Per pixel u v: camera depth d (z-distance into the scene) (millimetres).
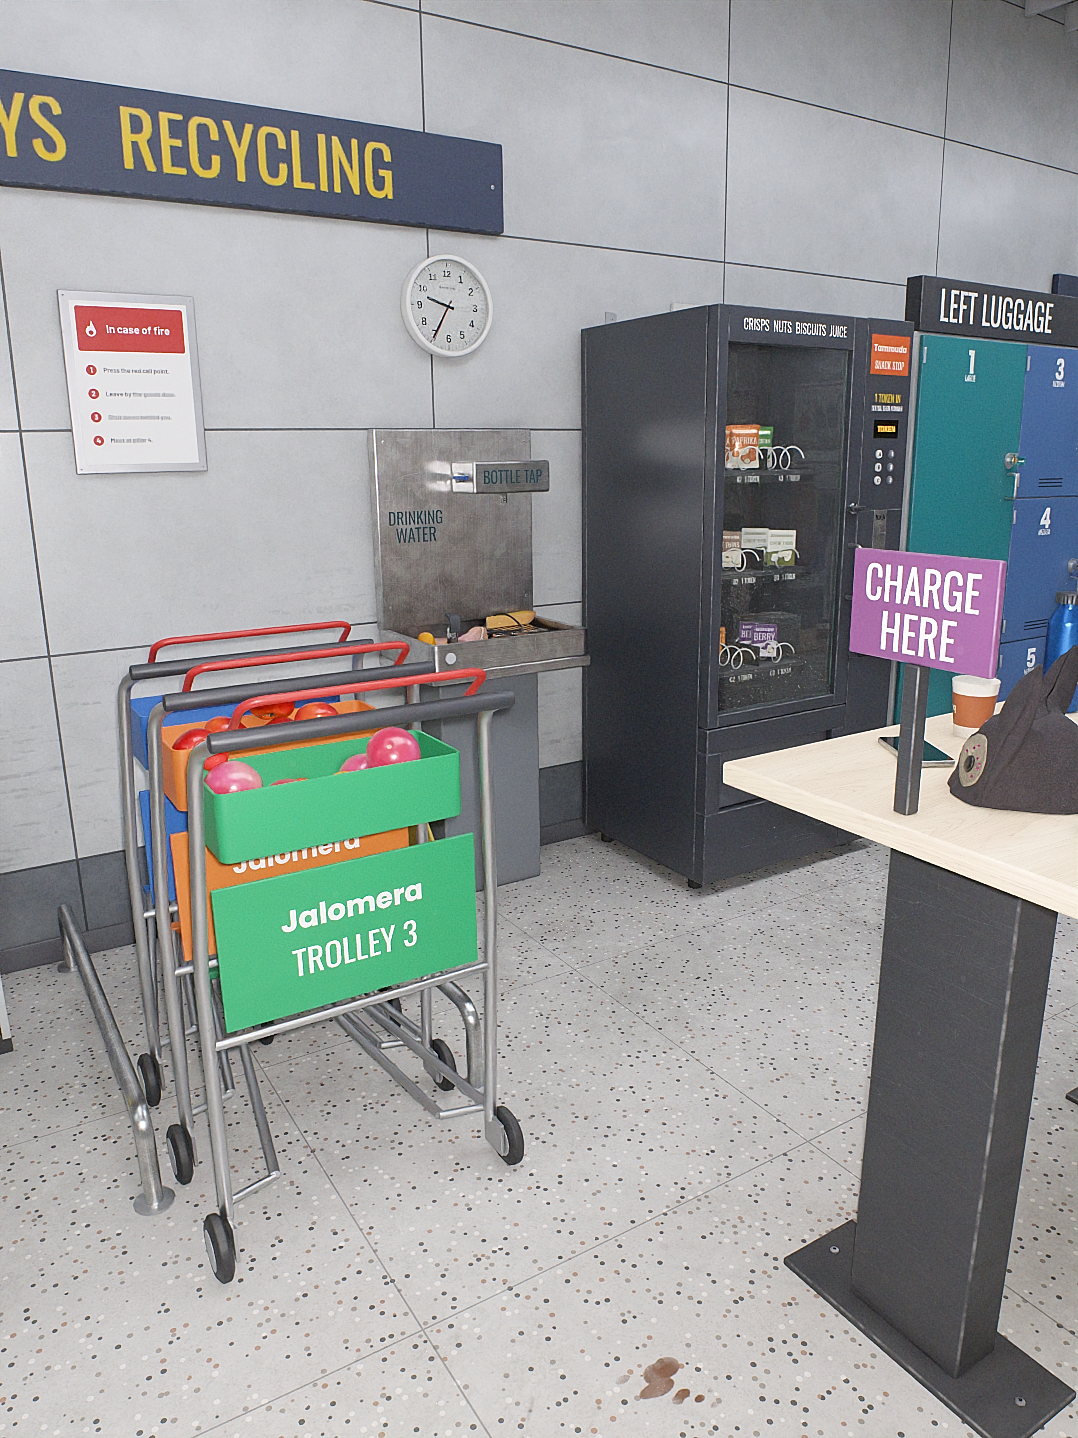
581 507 3574
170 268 2714
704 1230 1887
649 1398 1541
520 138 3163
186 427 2807
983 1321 1545
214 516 2916
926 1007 1493
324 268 2931
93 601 2791
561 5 3139
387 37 2882
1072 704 1824
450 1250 1846
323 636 3169
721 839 3272
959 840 1236
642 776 3470
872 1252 1659
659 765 3378
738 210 3663
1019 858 1178
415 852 1810
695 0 3386
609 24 3239
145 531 2825
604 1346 1637
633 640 3401
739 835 3313
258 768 1813
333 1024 2602
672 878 3483
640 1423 1499
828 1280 1744
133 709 2152
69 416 2661
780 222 3776
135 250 2659
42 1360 1607
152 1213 1932
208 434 2859
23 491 2641
